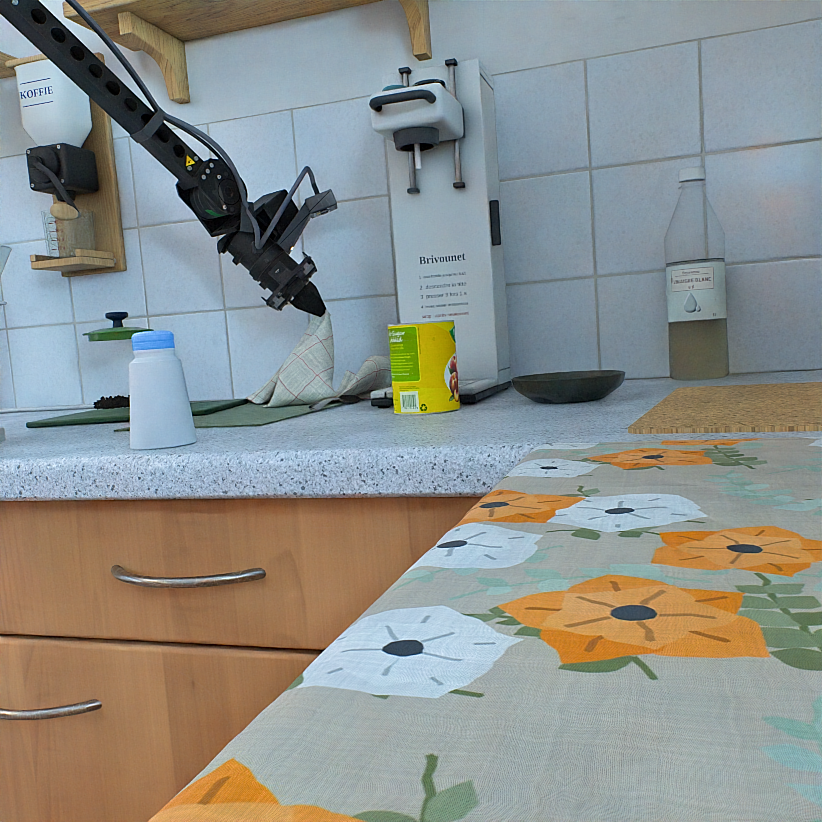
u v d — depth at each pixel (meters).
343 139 1.283
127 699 0.796
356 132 1.275
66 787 0.831
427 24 1.215
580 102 1.171
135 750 0.800
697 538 0.320
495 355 1.106
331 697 0.199
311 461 0.670
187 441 0.772
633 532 0.335
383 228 1.280
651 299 1.172
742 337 1.142
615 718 0.179
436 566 0.302
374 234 1.285
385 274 1.287
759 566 0.280
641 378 1.190
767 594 0.251
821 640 0.213
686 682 0.195
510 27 1.197
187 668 0.771
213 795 0.159
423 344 0.889
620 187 1.167
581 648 0.220
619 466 0.489
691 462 0.486
